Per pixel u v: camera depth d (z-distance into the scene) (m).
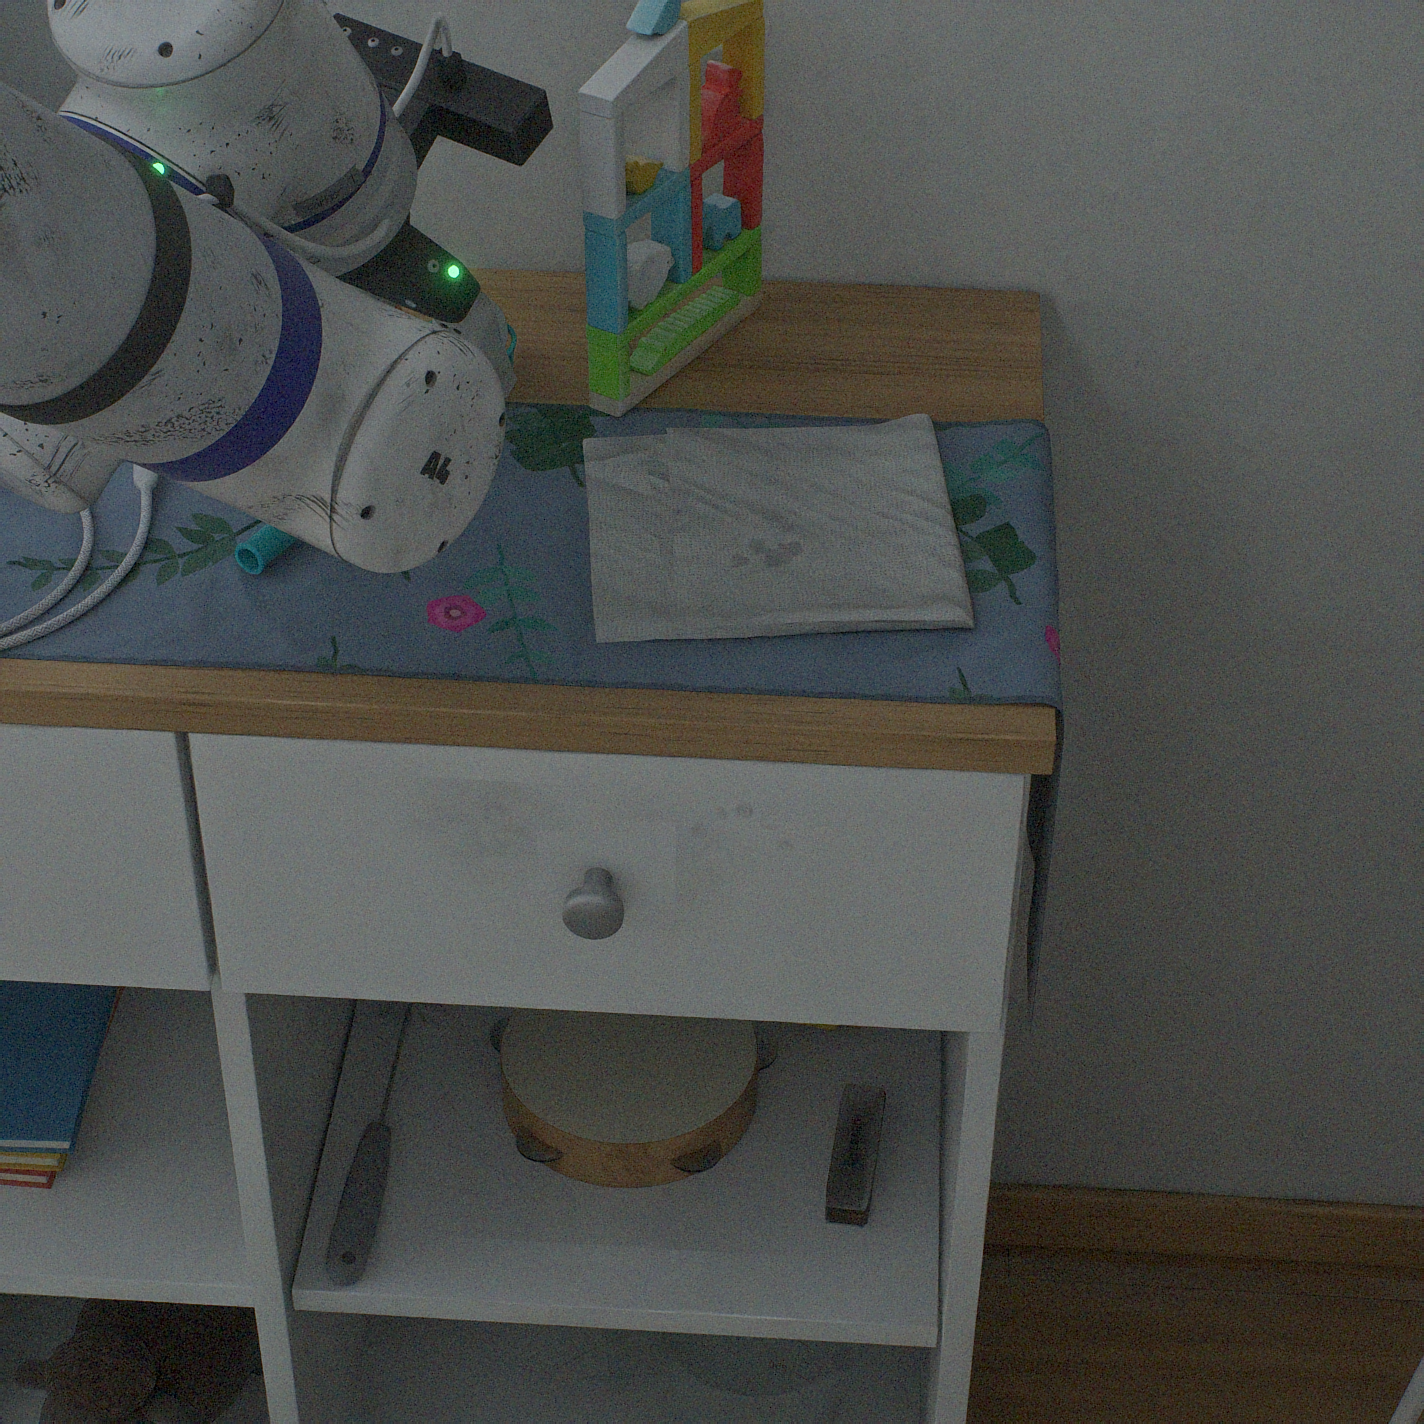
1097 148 1.601
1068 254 1.643
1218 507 1.744
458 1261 1.698
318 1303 1.687
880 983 1.455
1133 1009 2.008
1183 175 1.608
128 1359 1.789
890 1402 1.946
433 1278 1.688
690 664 1.387
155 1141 1.768
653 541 1.458
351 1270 1.675
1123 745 1.863
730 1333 1.679
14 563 1.444
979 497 1.494
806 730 1.354
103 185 0.977
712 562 1.443
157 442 1.057
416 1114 1.787
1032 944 1.506
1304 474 1.725
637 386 1.552
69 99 1.236
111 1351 1.791
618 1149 1.721
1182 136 1.593
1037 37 1.562
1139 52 1.564
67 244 0.957
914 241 1.645
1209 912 1.947
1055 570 1.455
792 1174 1.752
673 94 1.489
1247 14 1.546
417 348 1.132
